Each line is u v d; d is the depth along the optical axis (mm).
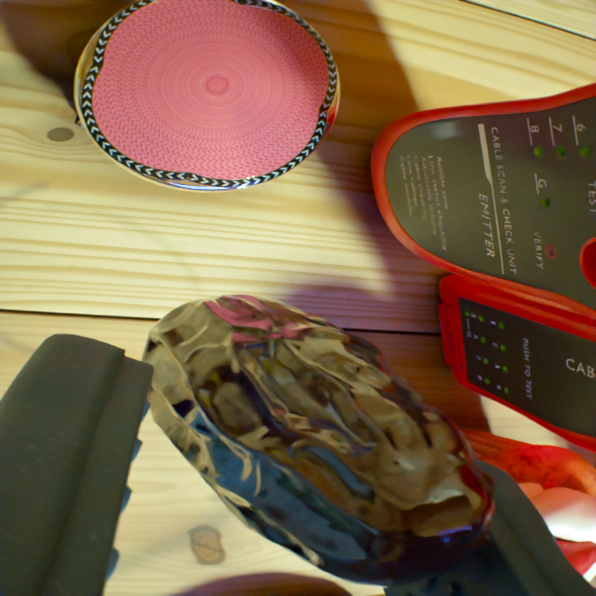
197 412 70
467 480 55
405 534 52
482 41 202
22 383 56
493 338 196
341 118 195
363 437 58
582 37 213
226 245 195
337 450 56
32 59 164
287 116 160
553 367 172
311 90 161
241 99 154
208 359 73
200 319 82
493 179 137
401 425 59
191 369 73
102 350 67
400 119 165
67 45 165
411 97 200
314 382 65
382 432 57
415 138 160
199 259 193
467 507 53
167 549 216
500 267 145
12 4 157
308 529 56
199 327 81
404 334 221
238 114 155
